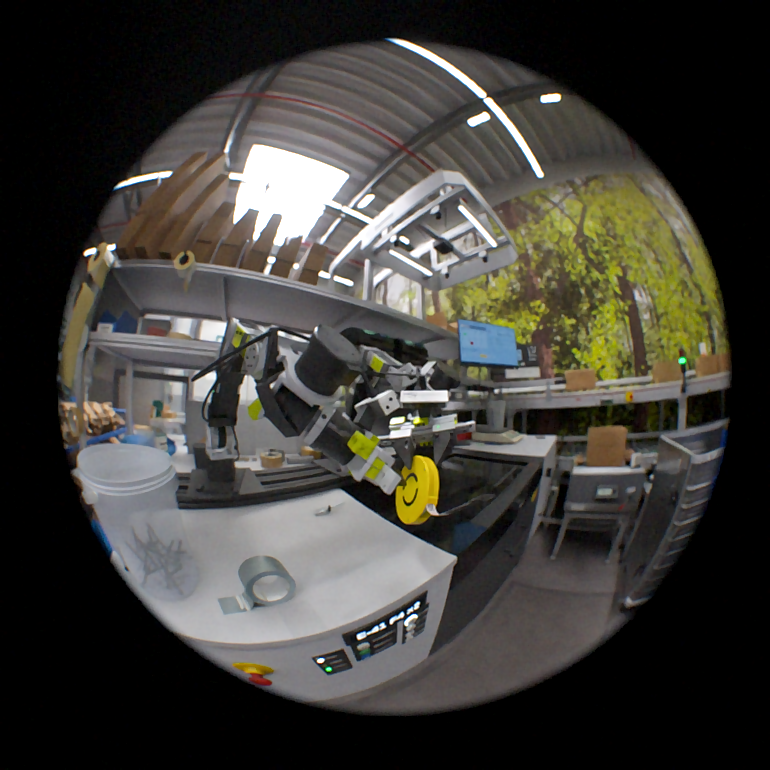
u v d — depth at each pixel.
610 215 1.019
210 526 0.252
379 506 0.517
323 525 0.393
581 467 0.982
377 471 0.212
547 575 0.725
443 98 0.831
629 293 1.121
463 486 0.666
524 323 2.234
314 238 4.026
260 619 0.092
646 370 1.019
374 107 1.041
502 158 1.778
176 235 0.329
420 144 1.494
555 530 1.231
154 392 2.380
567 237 1.643
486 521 0.398
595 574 0.457
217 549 0.196
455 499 0.567
